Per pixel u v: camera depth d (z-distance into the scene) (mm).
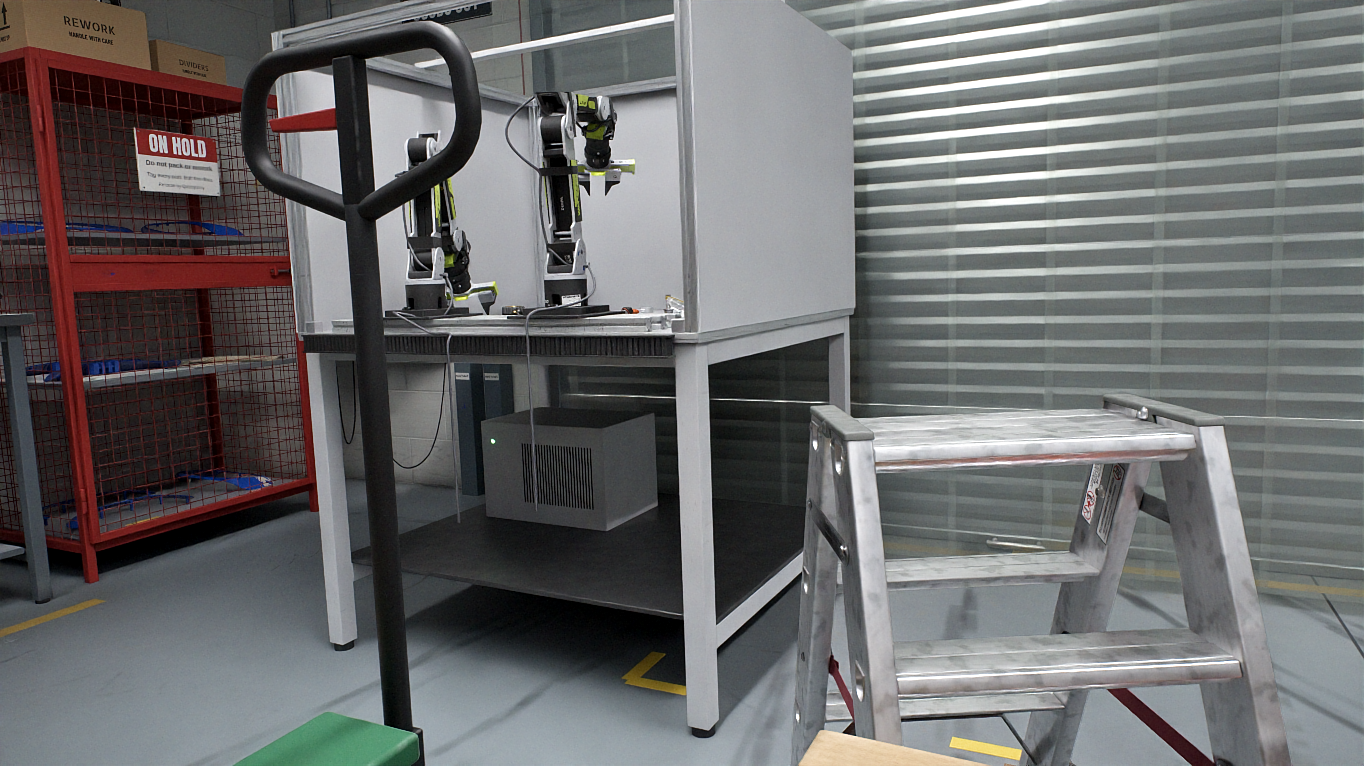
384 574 1043
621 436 2531
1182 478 997
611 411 2746
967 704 1320
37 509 2703
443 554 2314
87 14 3007
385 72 2440
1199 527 970
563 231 1943
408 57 3913
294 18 4166
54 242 2779
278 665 2220
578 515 2513
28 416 2676
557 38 2303
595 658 2198
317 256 2256
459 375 3868
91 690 2115
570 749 1777
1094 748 1716
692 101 1635
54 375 2960
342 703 2006
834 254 2394
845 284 2488
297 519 3618
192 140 3163
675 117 2779
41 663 2281
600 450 2452
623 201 2902
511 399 3850
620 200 2906
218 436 3955
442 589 2732
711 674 1797
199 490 3608
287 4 4187
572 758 1743
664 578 2073
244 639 2393
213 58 3499
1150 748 1709
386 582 1045
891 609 2450
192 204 3827
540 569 2167
